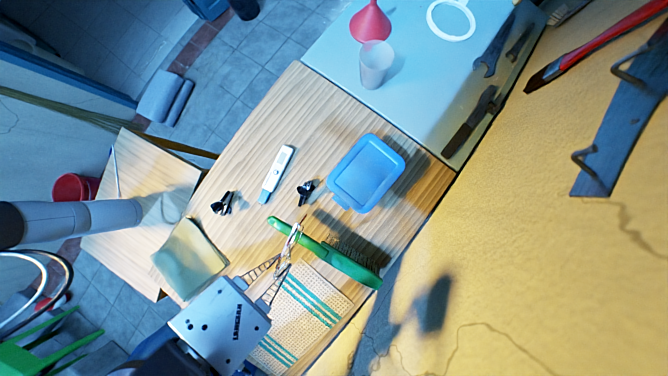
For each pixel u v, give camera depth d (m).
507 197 0.271
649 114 0.142
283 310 0.440
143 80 1.284
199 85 1.280
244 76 1.282
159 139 0.639
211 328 0.218
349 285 0.445
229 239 0.449
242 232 0.449
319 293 0.442
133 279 0.493
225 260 0.444
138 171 0.505
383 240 0.449
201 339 0.207
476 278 0.230
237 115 1.272
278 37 1.293
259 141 0.458
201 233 0.441
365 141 0.408
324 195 0.453
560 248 0.158
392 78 0.464
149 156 0.507
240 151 0.457
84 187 1.001
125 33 1.302
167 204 0.502
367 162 0.408
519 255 0.196
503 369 0.133
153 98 1.089
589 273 0.124
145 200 0.502
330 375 0.351
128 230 0.498
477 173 0.394
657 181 0.117
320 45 0.467
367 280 0.387
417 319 0.271
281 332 0.438
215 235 0.449
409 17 0.470
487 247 0.247
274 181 0.440
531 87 0.359
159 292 0.496
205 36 1.296
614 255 0.115
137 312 1.215
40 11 1.310
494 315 0.176
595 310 0.107
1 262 1.050
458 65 0.465
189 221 0.432
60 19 1.308
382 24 0.433
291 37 1.293
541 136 0.274
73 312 1.213
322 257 0.384
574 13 0.367
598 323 0.103
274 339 0.437
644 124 0.141
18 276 1.147
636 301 0.095
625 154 0.142
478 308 0.198
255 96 1.276
